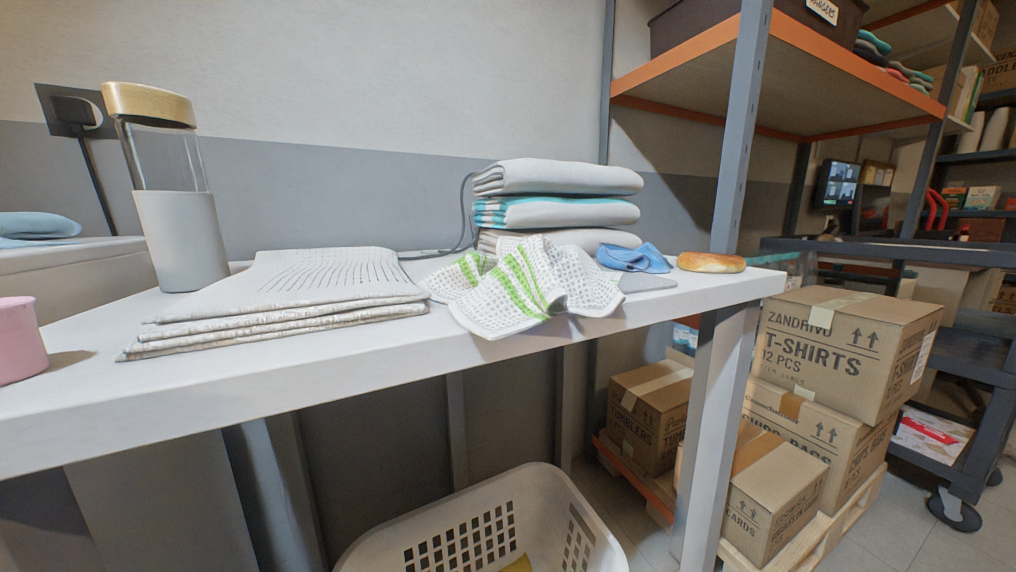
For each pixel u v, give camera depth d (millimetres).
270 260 432
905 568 866
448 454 963
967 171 2550
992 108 2413
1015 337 825
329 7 622
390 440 866
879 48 896
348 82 661
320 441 781
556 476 866
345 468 824
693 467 800
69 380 178
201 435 545
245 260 641
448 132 774
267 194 636
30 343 181
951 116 1644
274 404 198
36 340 184
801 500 774
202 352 213
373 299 276
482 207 654
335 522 840
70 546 202
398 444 880
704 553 609
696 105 1086
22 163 490
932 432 1096
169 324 220
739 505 763
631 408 1014
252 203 628
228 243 623
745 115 605
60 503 199
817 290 1051
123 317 286
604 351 1197
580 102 930
